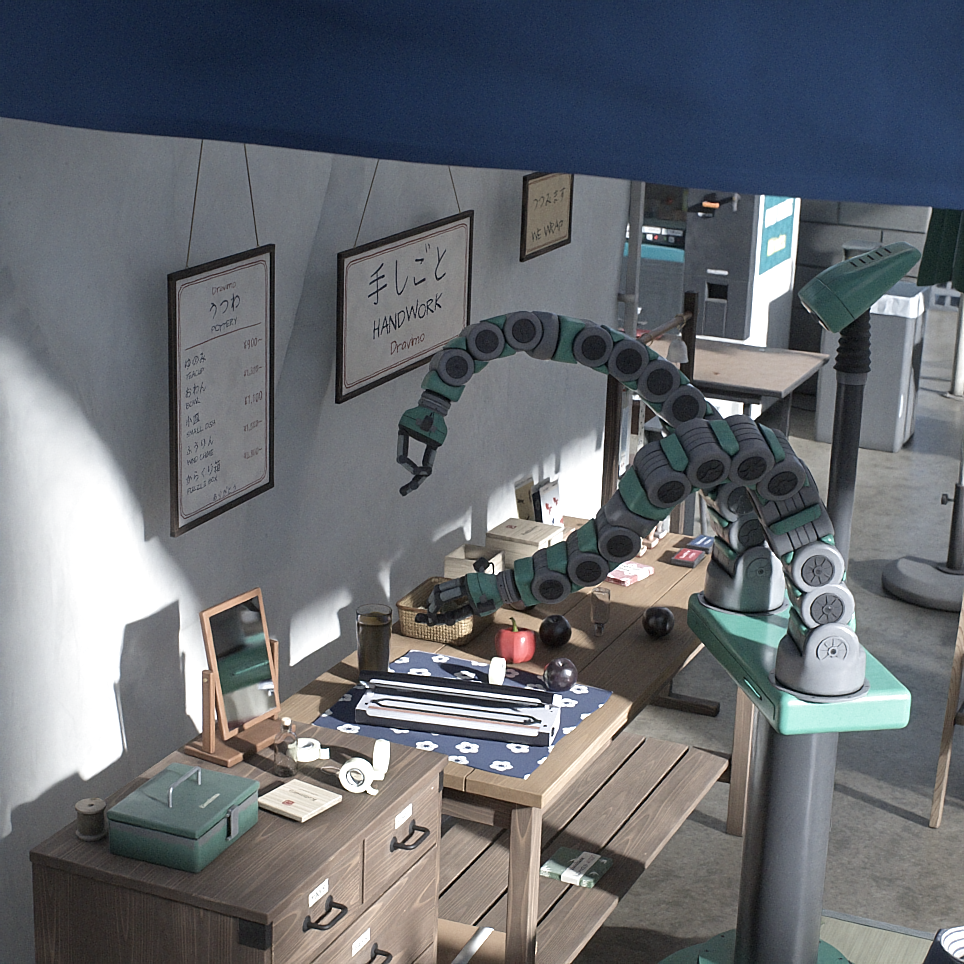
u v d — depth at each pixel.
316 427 4.070
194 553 3.735
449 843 4.493
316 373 4.056
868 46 2.186
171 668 3.701
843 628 3.614
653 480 3.437
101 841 3.169
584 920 4.184
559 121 2.358
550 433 5.332
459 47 2.380
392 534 4.508
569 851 4.446
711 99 2.273
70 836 3.182
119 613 3.534
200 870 3.083
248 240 3.703
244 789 3.196
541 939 4.105
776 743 3.922
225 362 3.561
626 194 5.510
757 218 8.182
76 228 3.212
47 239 3.161
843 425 3.791
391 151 2.455
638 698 3.948
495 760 3.644
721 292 8.338
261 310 3.650
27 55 2.640
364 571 4.387
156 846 3.091
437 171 4.472
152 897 3.061
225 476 3.622
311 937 3.132
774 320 8.662
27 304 3.121
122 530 3.443
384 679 3.743
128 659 3.609
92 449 3.307
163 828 3.075
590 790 4.775
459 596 3.594
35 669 3.298
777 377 6.664
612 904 4.255
